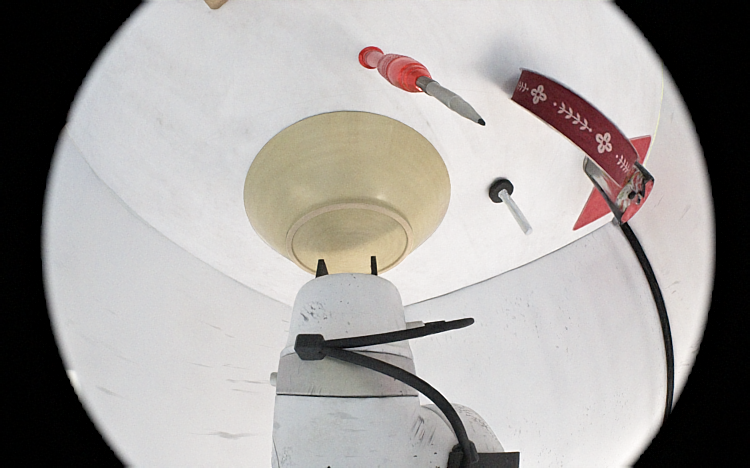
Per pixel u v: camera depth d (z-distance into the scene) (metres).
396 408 0.066
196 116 0.093
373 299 0.115
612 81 0.064
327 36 0.078
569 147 0.150
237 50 0.068
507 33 0.071
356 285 0.119
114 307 0.081
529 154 0.162
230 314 0.252
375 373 0.074
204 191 0.147
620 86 0.062
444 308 0.425
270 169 0.134
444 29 0.077
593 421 0.131
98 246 0.072
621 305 0.219
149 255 0.149
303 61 0.089
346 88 0.109
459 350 0.366
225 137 0.116
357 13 0.068
